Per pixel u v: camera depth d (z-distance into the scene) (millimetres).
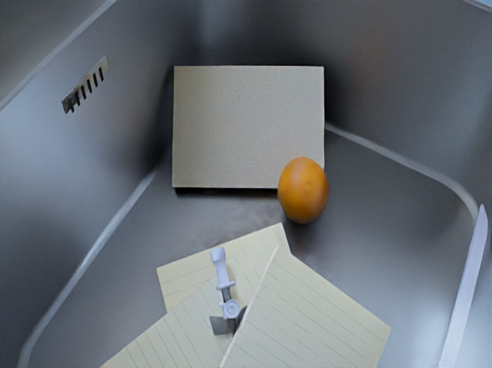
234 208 488
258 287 346
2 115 328
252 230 473
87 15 383
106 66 412
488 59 415
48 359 398
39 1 399
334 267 449
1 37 371
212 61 553
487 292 371
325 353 342
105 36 401
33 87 347
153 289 438
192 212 486
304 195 441
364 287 437
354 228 473
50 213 397
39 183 378
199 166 493
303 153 492
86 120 408
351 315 351
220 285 338
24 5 397
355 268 448
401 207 487
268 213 484
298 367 336
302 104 493
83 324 417
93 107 412
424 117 483
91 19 383
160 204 491
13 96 333
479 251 443
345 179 508
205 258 369
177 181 493
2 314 372
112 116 437
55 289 425
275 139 492
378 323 355
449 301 427
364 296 432
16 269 377
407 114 492
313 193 442
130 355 333
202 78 495
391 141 519
